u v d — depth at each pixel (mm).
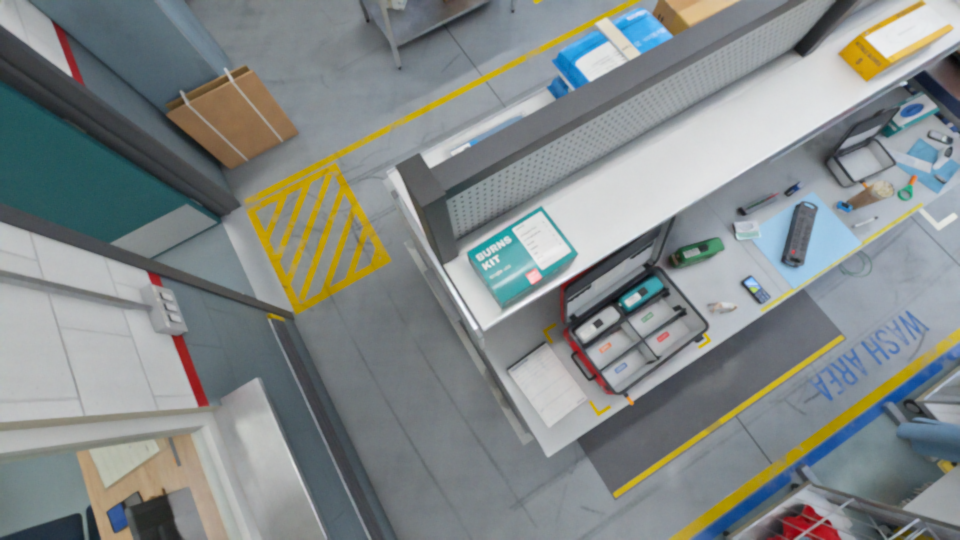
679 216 1805
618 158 1074
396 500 2336
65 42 1873
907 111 1847
